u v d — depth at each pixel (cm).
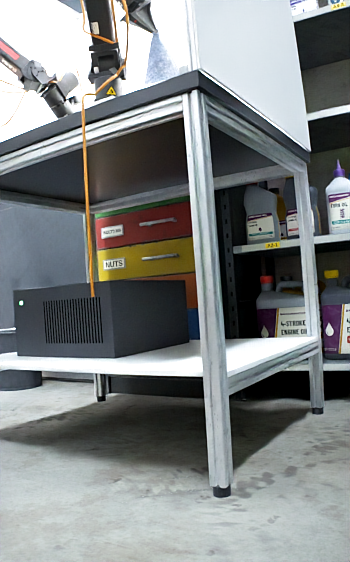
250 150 127.1
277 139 118.7
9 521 78.0
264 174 145.7
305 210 138.9
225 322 172.0
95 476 100.1
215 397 84.9
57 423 149.8
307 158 139.9
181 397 180.0
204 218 85.8
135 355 124.1
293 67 136.4
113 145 115.8
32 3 169.1
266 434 122.6
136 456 112.6
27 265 248.7
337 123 154.7
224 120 95.0
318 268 190.6
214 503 82.2
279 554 62.3
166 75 113.1
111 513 80.7
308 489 84.1
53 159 122.8
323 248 168.6
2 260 259.9
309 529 68.6
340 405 145.3
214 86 90.2
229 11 99.2
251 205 168.4
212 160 134.8
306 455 103.0
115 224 192.3
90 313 123.8
